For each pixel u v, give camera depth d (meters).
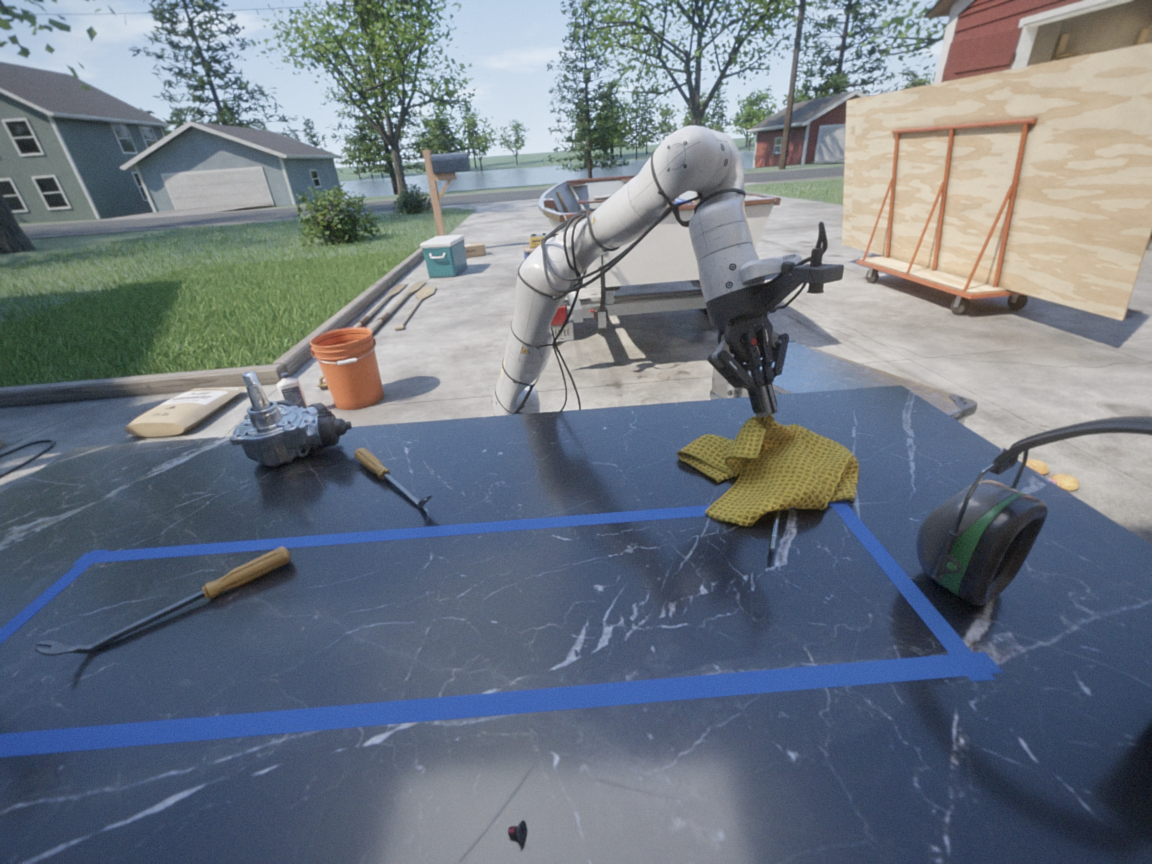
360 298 4.492
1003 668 0.401
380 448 0.786
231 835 0.333
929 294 3.792
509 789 0.347
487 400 2.617
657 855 0.309
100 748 0.391
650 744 0.367
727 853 0.308
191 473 0.756
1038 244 2.869
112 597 0.536
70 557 0.599
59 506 0.699
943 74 6.267
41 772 0.378
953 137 3.259
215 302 4.954
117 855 0.328
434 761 0.367
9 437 2.598
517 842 0.320
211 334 3.946
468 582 0.522
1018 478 0.449
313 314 4.433
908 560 0.509
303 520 0.634
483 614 0.483
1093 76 2.401
